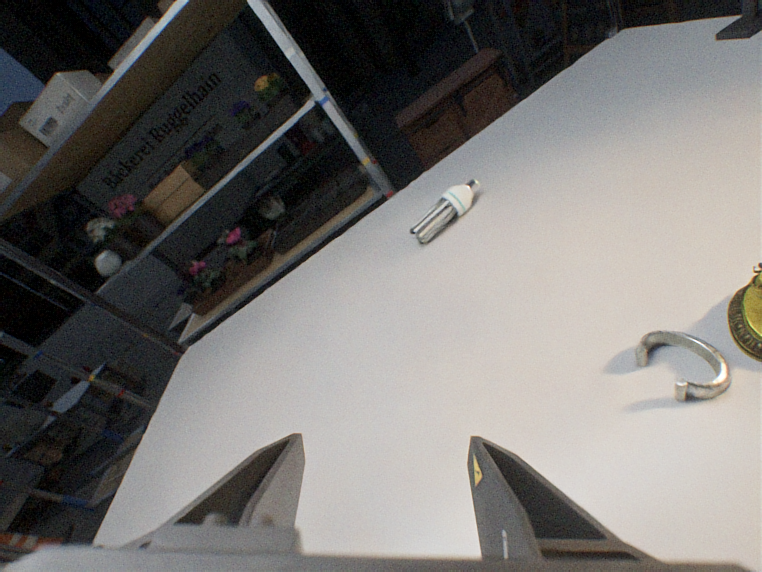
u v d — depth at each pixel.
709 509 0.244
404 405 0.472
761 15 0.534
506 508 0.078
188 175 1.388
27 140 1.136
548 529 0.091
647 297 0.369
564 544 0.075
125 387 4.585
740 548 0.224
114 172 4.549
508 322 0.458
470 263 0.587
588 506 0.285
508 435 0.362
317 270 0.977
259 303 1.087
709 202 0.396
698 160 0.443
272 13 1.324
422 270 0.660
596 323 0.384
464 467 0.368
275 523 0.087
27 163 1.098
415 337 0.548
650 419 0.298
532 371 0.393
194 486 0.646
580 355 0.372
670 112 0.533
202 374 0.986
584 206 0.513
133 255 1.395
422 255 0.695
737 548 0.225
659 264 0.384
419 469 0.397
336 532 0.408
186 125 4.342
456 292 0.560
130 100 1.215
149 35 0.934
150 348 5.172
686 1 2.376
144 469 0.816
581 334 0.386
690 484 0.258
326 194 1.664
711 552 0.230
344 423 0.518
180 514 0.082
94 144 1.314
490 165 0.770
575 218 0.508
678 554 0.239
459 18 2.702
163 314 6.271
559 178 0.592
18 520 3.318
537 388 0.376
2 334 1.454
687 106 0.519
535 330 0.425
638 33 0.758
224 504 0.092
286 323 0.871
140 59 0.991
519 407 0.375
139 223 1.301
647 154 0.504
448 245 0.662
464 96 1.816
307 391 0.628
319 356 0.680
